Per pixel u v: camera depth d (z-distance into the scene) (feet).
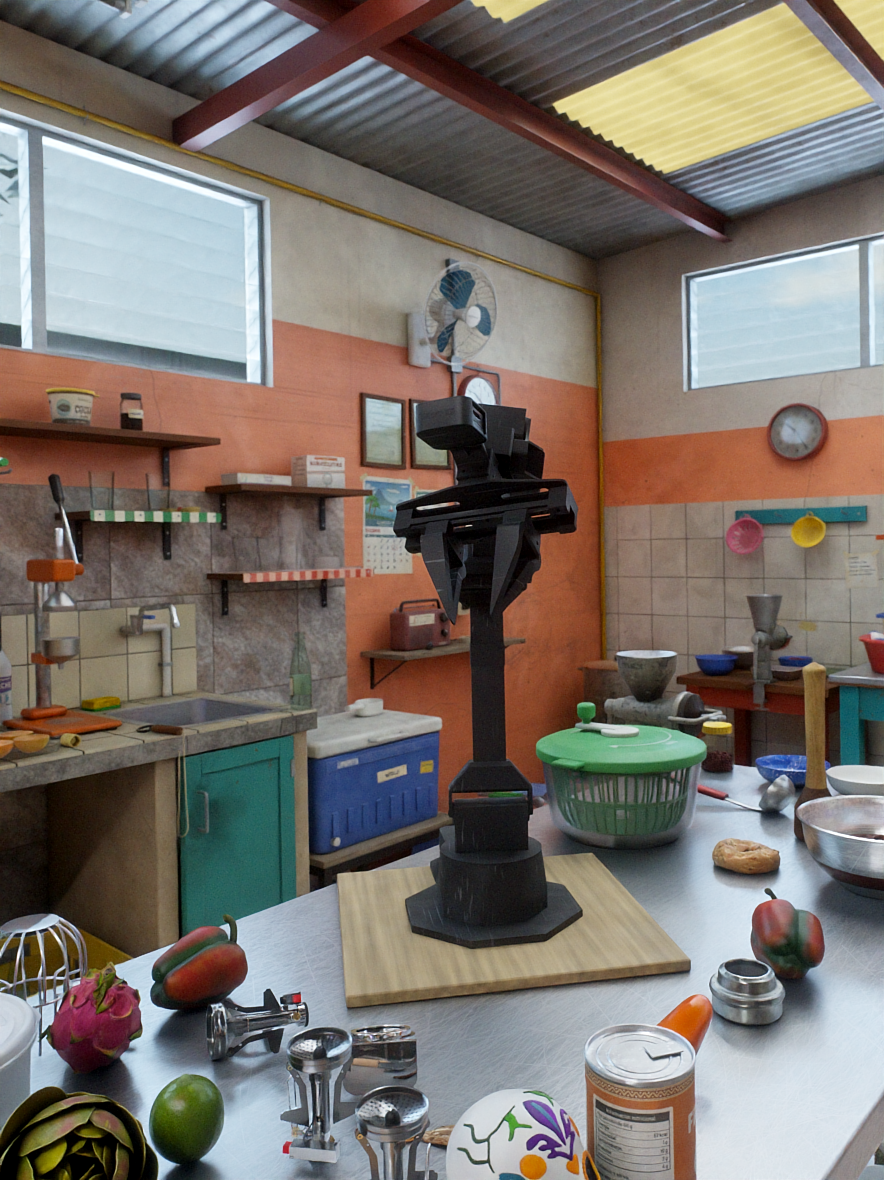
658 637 15.750
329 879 9.158
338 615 11.807
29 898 8.852
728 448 14.911
